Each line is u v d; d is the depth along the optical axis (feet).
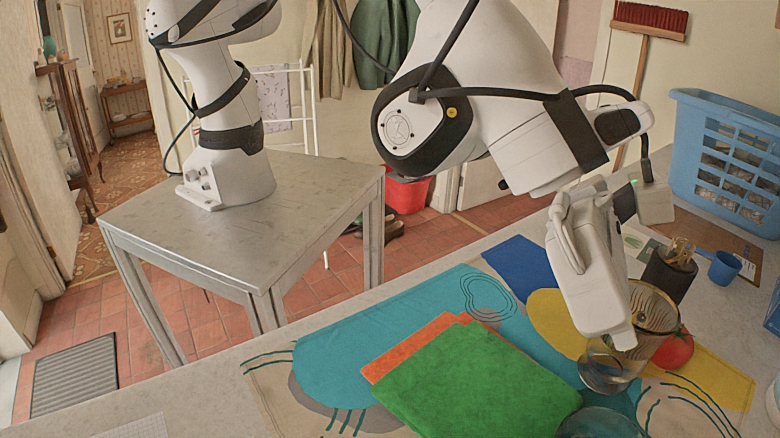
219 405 0.915
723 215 1.926
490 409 0.885
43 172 5.191
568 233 0.624
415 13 6.308
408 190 7.438
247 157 1.959
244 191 2.010
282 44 5.781
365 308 1.306
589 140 0.719
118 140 13.283
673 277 1.030
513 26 0.765
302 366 1.063
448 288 1.405
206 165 1.919
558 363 1.067
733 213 1.853
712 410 0.815
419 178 7.489
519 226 1.832
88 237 6.715
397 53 6.596
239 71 1.726
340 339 1.168
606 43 3.894
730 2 2.457
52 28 8.262
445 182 7.551
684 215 1.962
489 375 0.985
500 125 0.830
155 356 4.260
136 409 0.854
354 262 6.360
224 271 1.495
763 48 2.341
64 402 3.314
